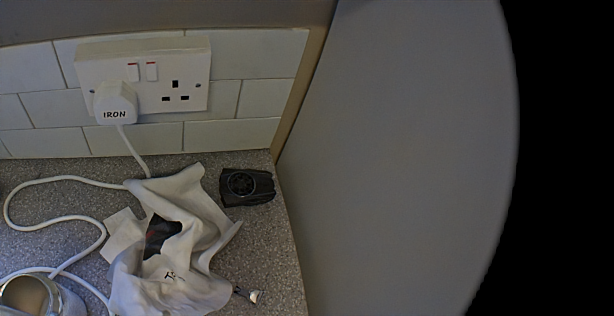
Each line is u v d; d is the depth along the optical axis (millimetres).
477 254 80
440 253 127
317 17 299
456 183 123
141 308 261
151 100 342
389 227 199
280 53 332
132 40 317
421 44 158
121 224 385
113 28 317
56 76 357
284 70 351
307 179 378
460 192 118
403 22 175
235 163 462
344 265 267
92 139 452
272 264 348
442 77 139
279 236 373
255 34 313
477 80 101
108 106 314
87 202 433
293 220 423
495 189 77
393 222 195
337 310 263
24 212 425
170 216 343
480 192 95
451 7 116
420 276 144
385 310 177
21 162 491
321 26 308
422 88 163
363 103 246
